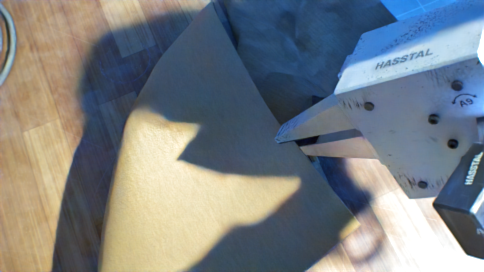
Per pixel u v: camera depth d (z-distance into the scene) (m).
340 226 0.368
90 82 0.571
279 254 0.380
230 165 0.433
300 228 0.380
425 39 0.301
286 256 0.378
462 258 0.485
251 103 0.461
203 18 0.514
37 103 0.564
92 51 0.586
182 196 0.427
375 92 0.307
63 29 0.599
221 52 0.482
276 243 0.384
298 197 0.387
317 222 0.376
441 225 0.497
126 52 0.584
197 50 0.489
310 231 0.376
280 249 0.381
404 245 0.491
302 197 0.386
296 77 0.515
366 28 0.575
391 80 0.296
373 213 0.504
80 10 0.608
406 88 0.296
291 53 0.556
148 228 0.419
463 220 0.243
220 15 0.598
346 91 0.316
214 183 0.426
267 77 0.507
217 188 0.423
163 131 0.457
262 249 0.386
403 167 0.344
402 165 0.343
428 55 0.287
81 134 0.548
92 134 0.548
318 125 0.382
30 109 0.562
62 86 0.571
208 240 0.404
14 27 0.597
